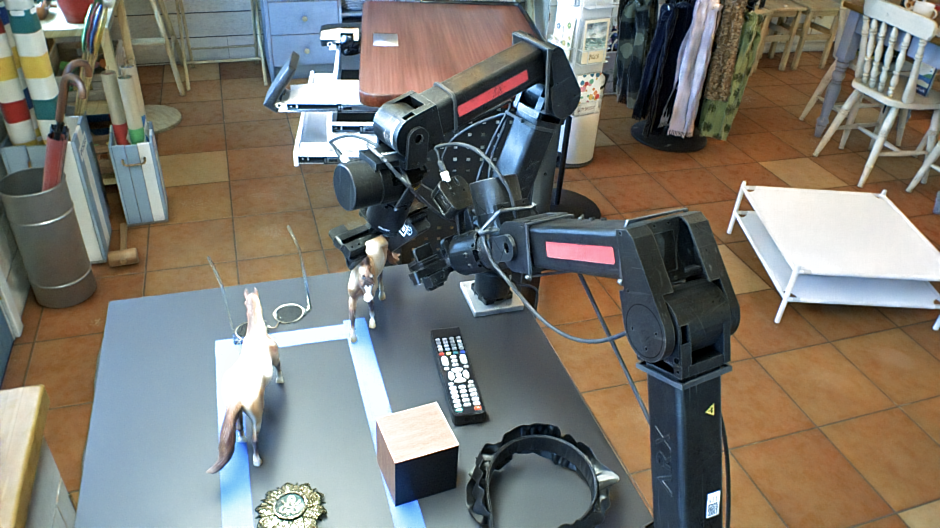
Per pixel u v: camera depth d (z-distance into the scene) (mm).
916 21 3156
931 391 2361
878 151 3503
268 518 842
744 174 3633
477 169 2056
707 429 639
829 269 2519
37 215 2250
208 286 2609
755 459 2079
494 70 969
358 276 1058
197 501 867
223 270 2696
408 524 859
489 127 1986
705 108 3702
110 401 991
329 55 4292
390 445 854
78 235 2409
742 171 3660
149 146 2753
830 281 2681
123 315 1145
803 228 2754
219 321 1147
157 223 2939
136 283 2599
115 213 2984
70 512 1197
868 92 3506
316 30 4185
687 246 654
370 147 941
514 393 1053
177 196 3127
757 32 3435
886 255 2625
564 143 2996
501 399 1041
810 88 4787
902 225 2818
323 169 3410
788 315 2667
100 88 2884
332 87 2038
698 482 647
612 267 665
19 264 2459
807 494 1982
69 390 2144
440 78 1929
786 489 1994
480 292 1203
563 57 996
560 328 2528
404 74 1938
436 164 2032
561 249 742
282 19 4090
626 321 635
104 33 2703
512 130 1089
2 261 2294
